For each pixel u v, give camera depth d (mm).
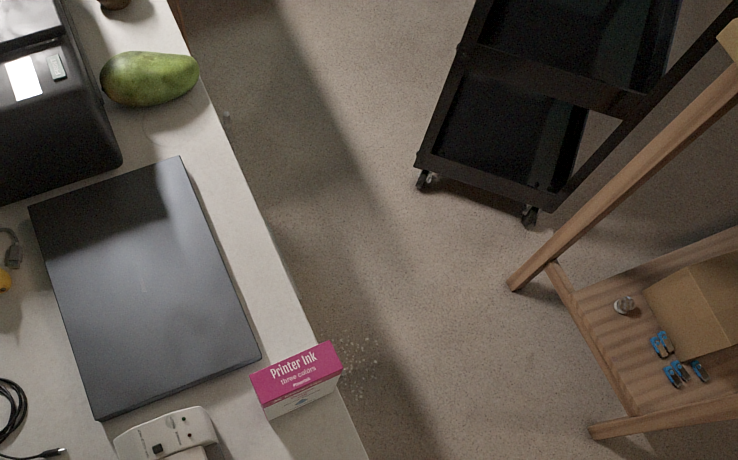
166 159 607
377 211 1478
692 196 1511
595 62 1081
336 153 1525
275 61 1605
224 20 1642
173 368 543
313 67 1602
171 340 550
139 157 631
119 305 559
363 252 1444
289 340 575
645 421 1114
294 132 1541
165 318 557
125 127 642
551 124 1450
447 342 1382
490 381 1356
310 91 1579
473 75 1488
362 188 1497
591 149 1546
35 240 600
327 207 1478
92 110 525
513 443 1316
